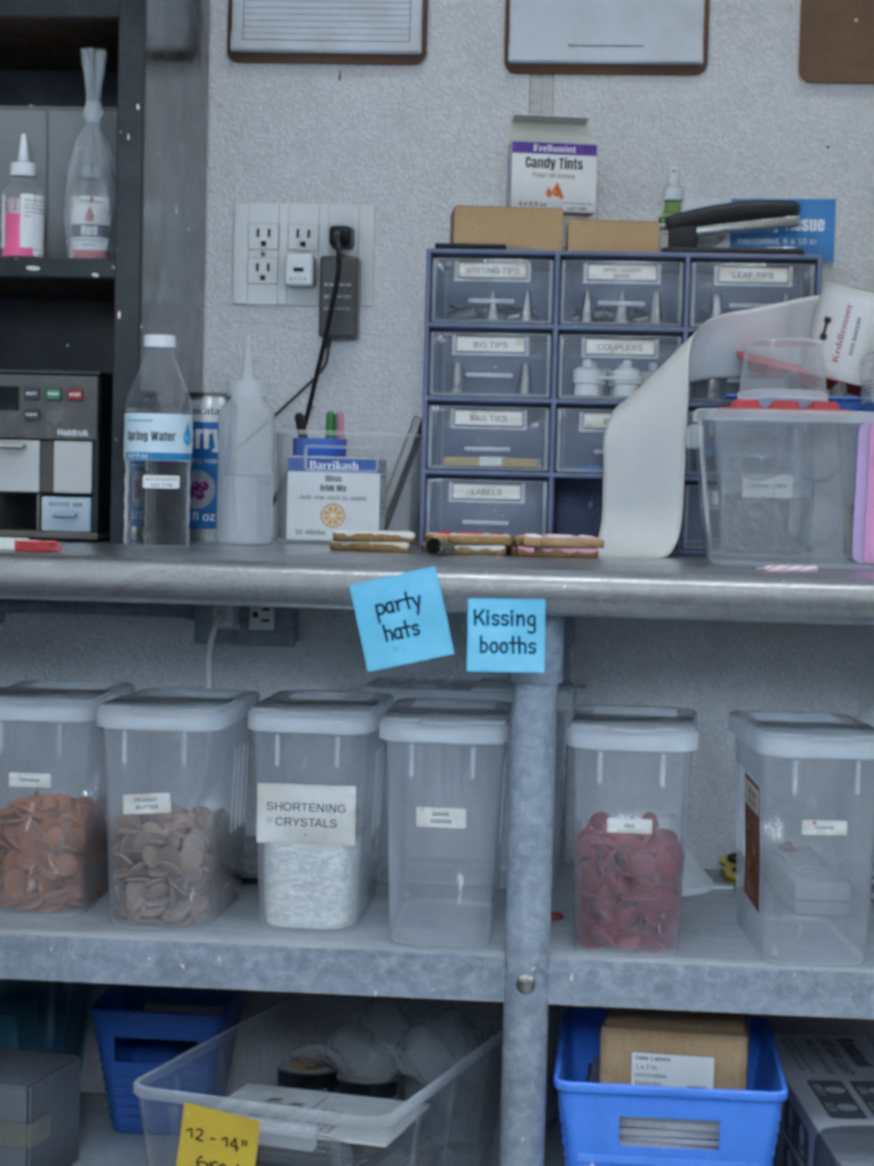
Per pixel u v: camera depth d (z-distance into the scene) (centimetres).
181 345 235.8
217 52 248.1
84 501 218.7
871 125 242.1
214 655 251.7
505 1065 195.2
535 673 191.9
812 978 193.1
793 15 242.2
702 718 247.1
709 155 243.8
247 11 246.0
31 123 228.3
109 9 216.5
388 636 186.1
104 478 220.5
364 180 247.4
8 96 247.6
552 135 236.6
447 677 249.4
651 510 220.0
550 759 193.4
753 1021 220.9
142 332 216.8
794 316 221.0
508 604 185.2
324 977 196.9
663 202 244.5
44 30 223.8
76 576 188.4
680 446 217.1
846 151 242.5
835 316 210.3
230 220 248.9
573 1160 196.9
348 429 249.0
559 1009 240.6
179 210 232.6
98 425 218.1
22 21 219.5
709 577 184.6
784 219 225.9
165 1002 245.6
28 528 225.1
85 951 198.8
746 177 243.6
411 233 247.2
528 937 193.6
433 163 246.6
